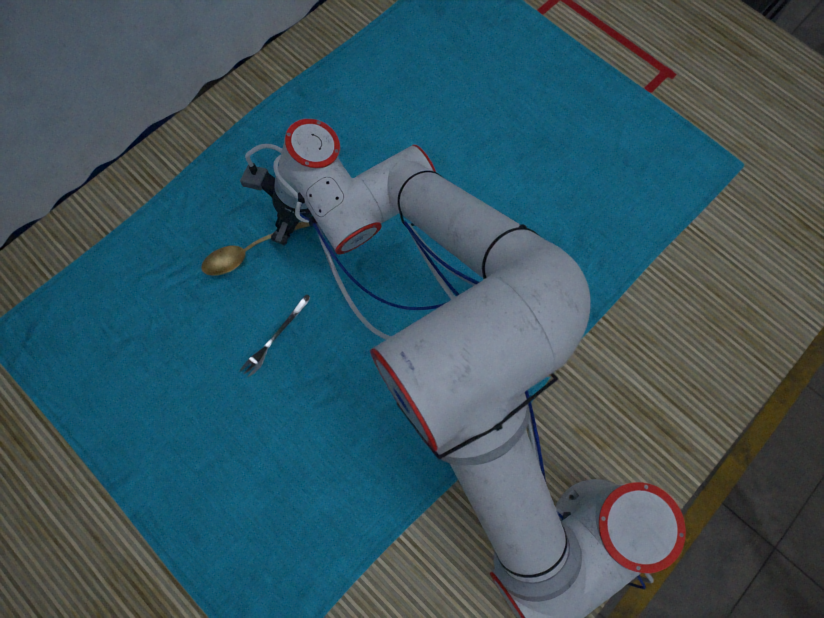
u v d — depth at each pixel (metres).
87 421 1.054
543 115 1.264
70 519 1.003
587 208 1.195
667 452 1.048
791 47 1.331
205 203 1.191
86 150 1.167
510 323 0.557
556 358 0.578
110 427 1.051
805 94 1.291
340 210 0.870
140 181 1.207
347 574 0.980
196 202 1.192
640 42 1.329
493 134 1.248
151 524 1.001
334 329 1.107
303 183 0.884
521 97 1.277
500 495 0.649
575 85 1.289
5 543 0.989
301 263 1.152
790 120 1.269
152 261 1.151
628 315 1.127
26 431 1.048
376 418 1.061
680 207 1.198
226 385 1.077
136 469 1.029
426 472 1.033
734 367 1.097
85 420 1.054
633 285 1.146
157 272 1.144
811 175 1.226
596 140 1.245
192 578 0.976
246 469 1.031
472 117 1.260
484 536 1.002
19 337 1.101
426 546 0.996
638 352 1.104
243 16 1.212
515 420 0.595
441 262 0.782
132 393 1.070
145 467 1.030
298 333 1.109
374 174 0.889
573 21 1.345
